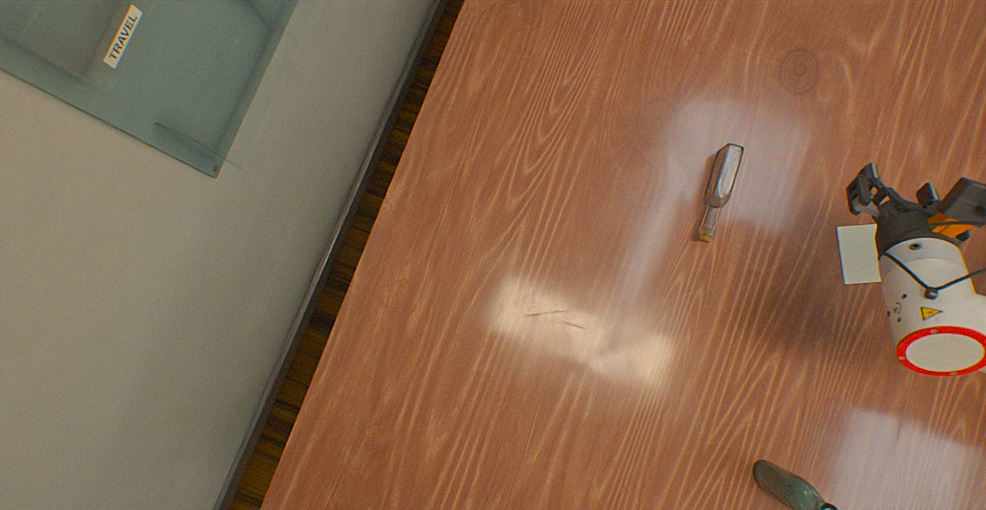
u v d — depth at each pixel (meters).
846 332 0.962
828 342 0.960
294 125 1.190
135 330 0.929
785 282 0.971
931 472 0.938
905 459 0.940
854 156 0.995
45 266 0.703
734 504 0.931
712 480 0.935
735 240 0.978
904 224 0.679
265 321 1.447
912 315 0.594
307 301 1.667
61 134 0.652
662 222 0.981
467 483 0.933
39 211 0.664
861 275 0.969
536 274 0.971
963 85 1.009
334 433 0.941
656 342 0.959
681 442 0.941
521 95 1.004
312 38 1.122
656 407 0.947
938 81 1.010
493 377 0.952
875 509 0.931
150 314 0.952
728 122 1.001
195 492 1.434
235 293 1.224
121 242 0.816
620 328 0.961
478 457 0.938
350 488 0.932
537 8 1.022
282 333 1.601
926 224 0.667
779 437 0.943
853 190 0.761
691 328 0.962
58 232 0.701
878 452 0.941
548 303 0.965
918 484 0.936
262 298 1.373
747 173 0.991
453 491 0.932
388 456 0.937
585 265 0.973
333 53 1.236
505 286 0.968
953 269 0.614
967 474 0.938
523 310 0.964
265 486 1.705
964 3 1.025
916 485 0.935
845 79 1.010
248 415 1.588
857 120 1.002
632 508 0.930
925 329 0.573
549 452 0.939
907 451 0.941
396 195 0.984
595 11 1.022
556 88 1.006
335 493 0.931
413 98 1.837
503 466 0.936
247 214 1.142
